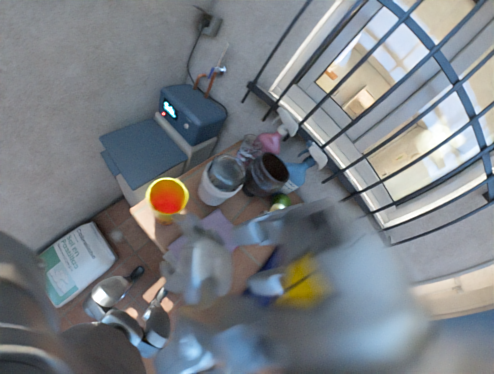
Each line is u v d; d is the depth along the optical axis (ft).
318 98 1.487
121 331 0.732
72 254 1.943
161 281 2.932
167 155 1.983
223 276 0.548
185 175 1.466
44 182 1.227
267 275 0.403
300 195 2.190
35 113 0.712
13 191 0.781
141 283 2.690
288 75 1.481
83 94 1.097
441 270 1.002
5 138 0.499
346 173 1.581
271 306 1.111
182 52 1.715
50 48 0.476
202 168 1.610
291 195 2.113
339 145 1.570
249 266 1.288
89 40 0.726
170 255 1.019
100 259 2.277
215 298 0.221
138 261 2.913
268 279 0.387
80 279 1.828
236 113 2.082
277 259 1.421
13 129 0.552
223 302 0.187
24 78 0.427
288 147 1.905
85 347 0.288
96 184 2.311
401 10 0.359
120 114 1.773
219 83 1.948
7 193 0.698
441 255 0.986
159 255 3.228
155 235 1.059
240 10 1.181
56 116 0.960
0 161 0.516
